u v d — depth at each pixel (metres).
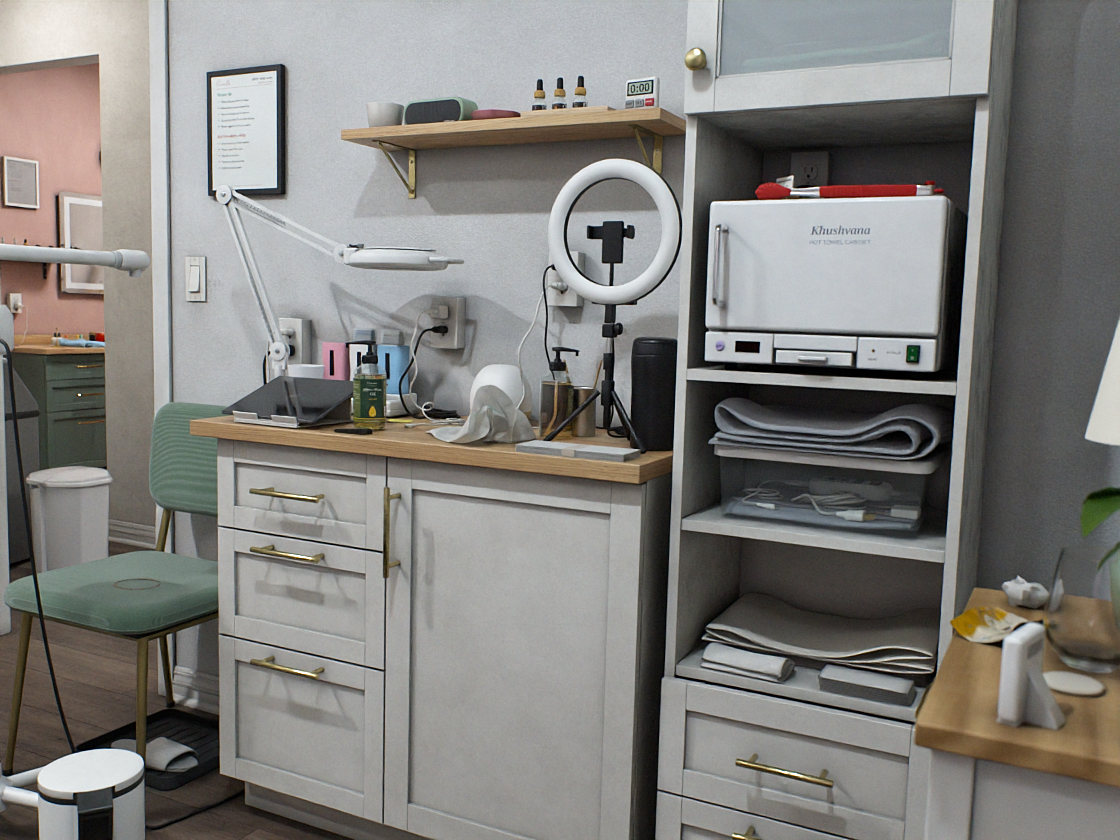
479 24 2.228
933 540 1.589
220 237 2.623
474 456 1.792
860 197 1.587
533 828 1.838
